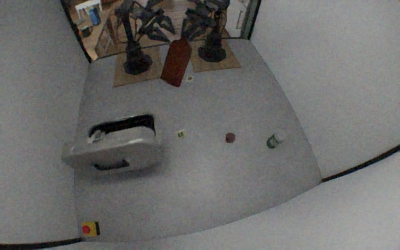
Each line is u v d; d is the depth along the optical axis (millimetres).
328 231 186
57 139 627
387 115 338
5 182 255
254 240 319
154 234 621
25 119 415
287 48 874
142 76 1020
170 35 2398
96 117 878
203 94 980
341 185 437
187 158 798
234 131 876
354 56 445
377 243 70
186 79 1022
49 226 397
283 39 883
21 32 344
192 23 556
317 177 759
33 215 337
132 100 942
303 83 821
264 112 942
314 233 211
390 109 320
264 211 666
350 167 551
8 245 154
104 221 623
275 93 1017
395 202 102
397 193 115
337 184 489
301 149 838
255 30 1159
